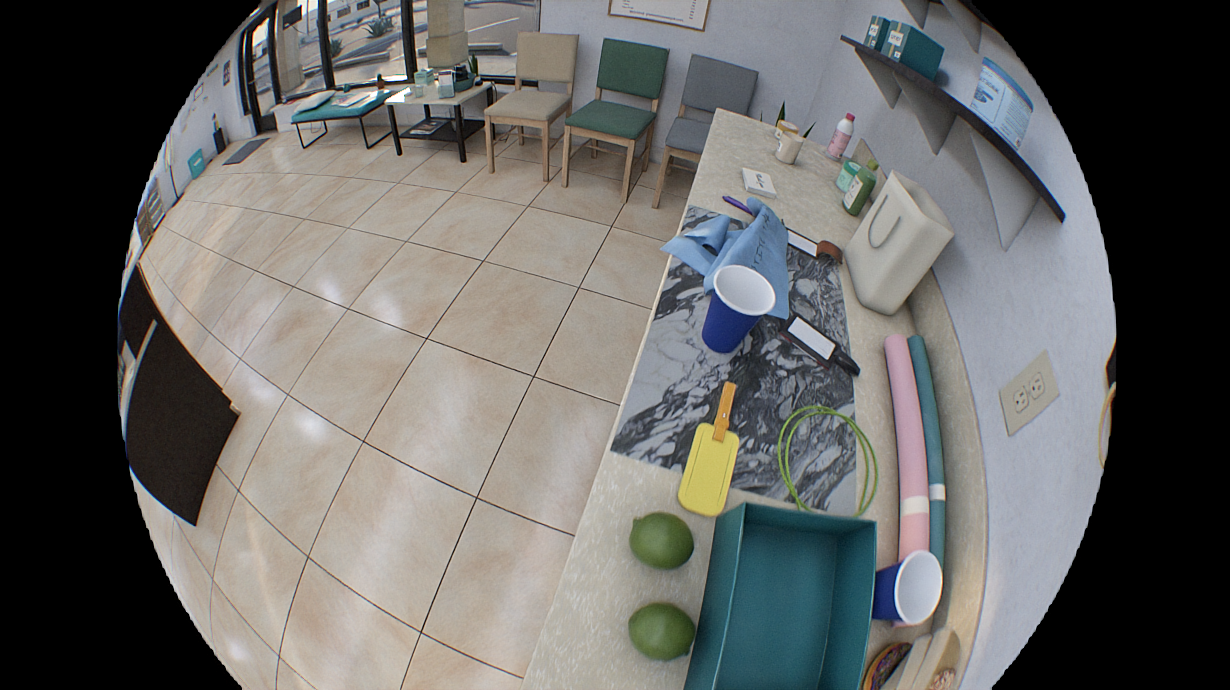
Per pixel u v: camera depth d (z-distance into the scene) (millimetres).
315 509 1092
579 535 404
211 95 2029
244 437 1163
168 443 705
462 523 1182
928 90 370
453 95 2077
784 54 1733
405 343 1558
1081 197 148
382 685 783
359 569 1013
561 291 1818
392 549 1083
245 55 1886
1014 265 385
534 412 1454
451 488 1245
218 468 1039
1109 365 111
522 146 2647
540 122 2030
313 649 774
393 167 2401
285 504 1067
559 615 350
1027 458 294
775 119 2111
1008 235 384
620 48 1878
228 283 1634
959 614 289
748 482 458
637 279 1918
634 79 2010
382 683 788
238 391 1273
